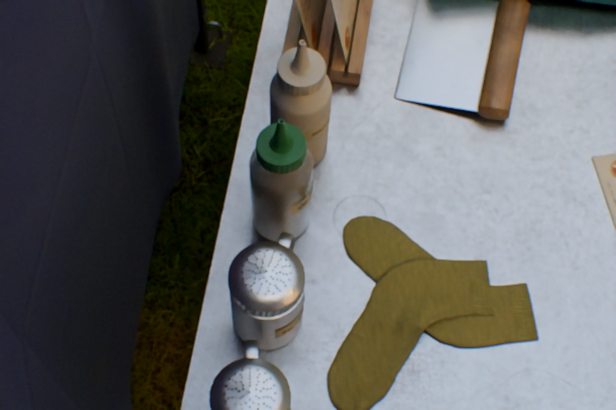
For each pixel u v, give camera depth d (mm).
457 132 1127
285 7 1196
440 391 998
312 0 1119
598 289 1049
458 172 1105
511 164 1111
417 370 1006
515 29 1161
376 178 1100
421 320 1016
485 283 1044
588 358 1016
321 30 1154
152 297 1936
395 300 1031
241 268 930
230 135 2101
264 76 1153
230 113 2108
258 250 938
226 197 1085
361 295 1040
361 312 1032
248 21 2209
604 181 1103
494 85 1128
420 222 1078
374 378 998
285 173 949
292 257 939
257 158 951
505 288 1044
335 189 1092
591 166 1113
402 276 1045
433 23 1187
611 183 1102
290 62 985
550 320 1033
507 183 1101
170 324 1919
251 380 882
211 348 1011
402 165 1107
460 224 1078
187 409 983
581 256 1065
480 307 1031
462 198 1091
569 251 1067
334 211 1081
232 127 2083
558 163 1113
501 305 1035
